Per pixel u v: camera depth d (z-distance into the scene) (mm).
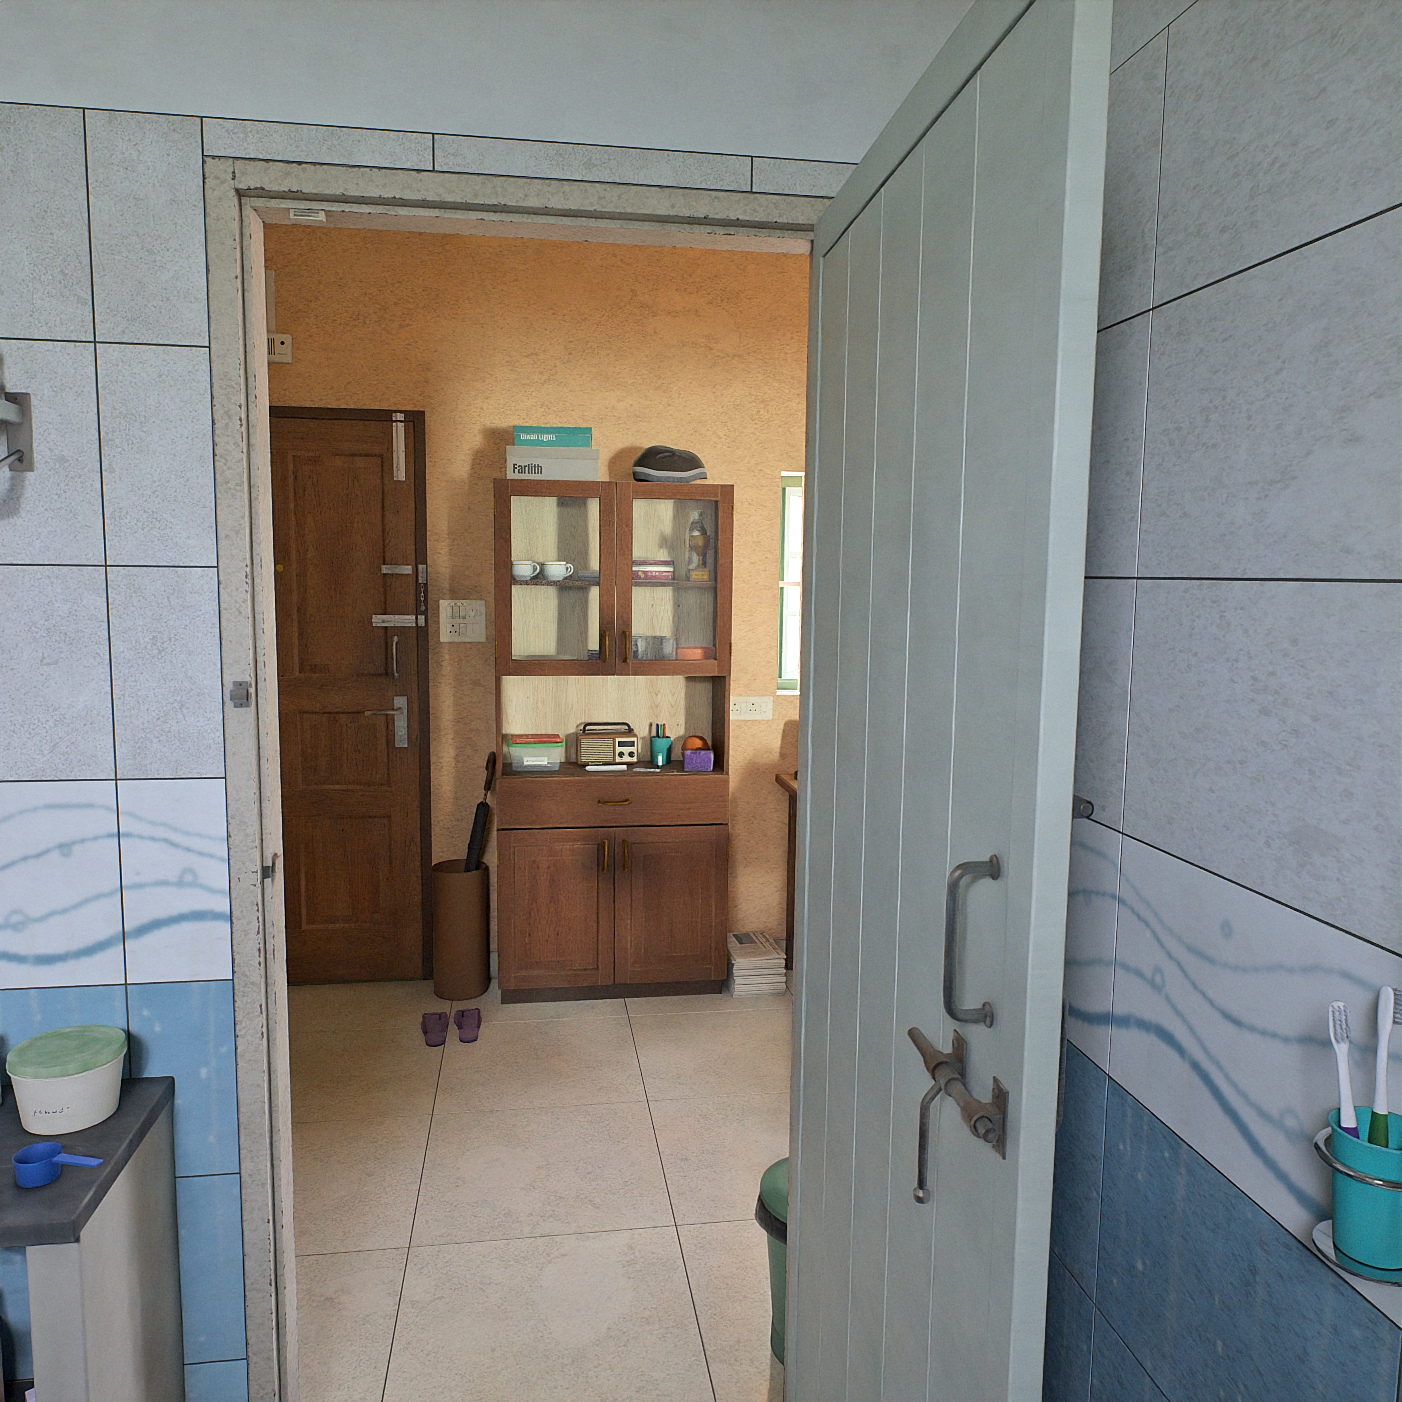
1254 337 1041
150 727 1526
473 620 3854
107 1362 1339
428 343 3734
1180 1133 1166
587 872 3712
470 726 3903
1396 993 874
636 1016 3675
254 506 1547
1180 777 1163
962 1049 985
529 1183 2665
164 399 1481
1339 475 933
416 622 3834
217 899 1566
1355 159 913
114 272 1454
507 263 3744
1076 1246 1390
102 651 1505
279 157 1469
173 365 1478
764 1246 2427
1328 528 946
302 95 1467
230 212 1470
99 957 1550
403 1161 2757
